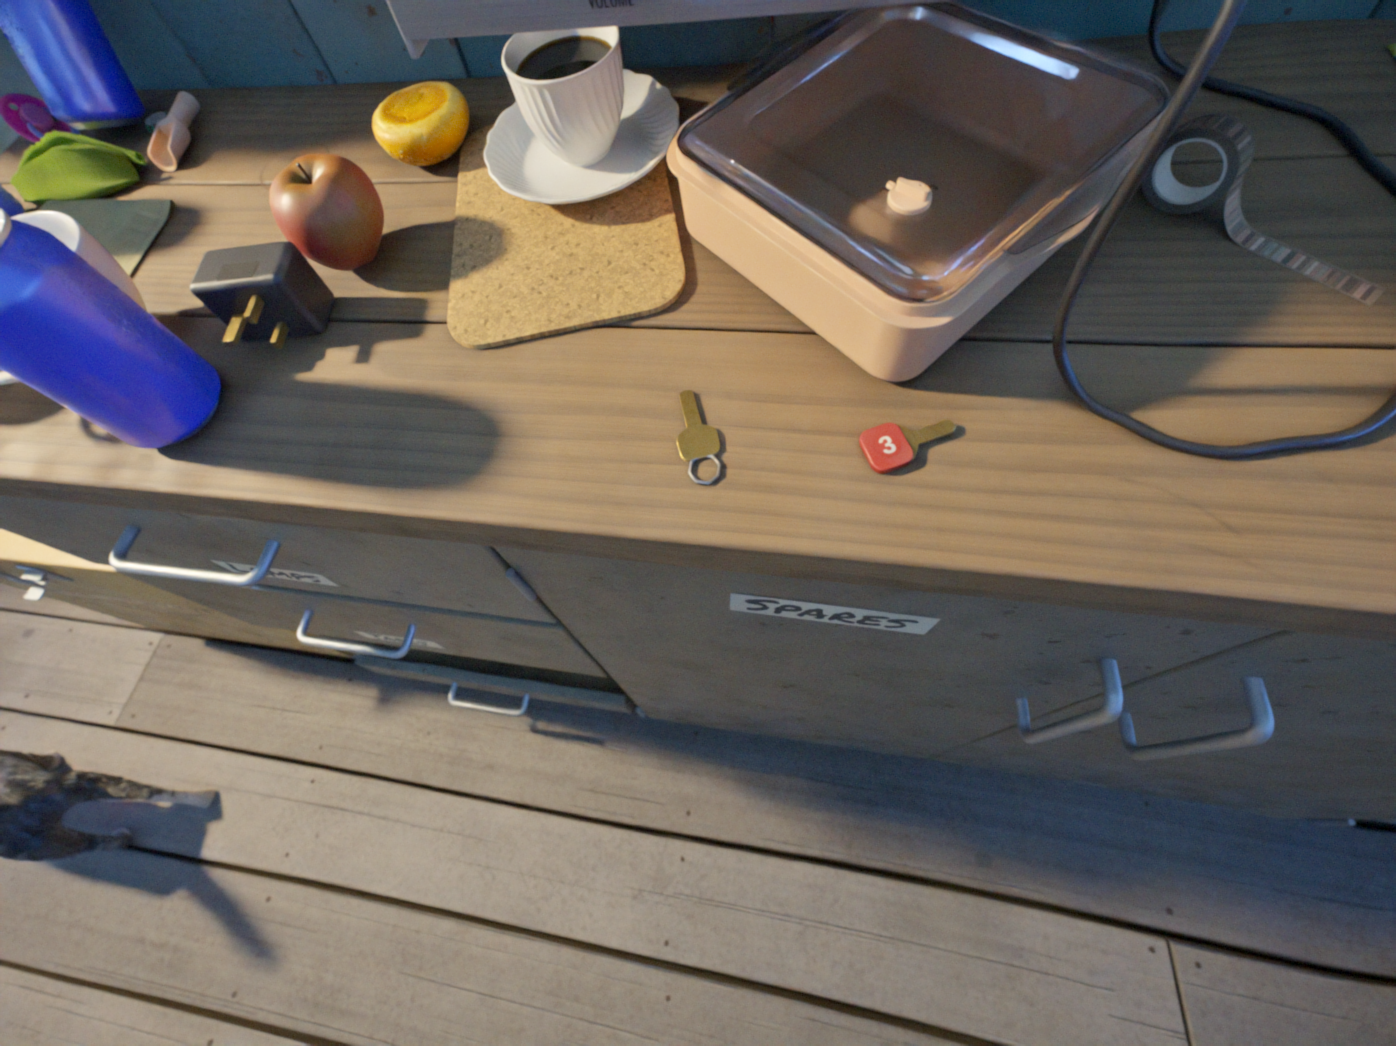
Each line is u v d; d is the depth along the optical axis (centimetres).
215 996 99.5
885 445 29.9
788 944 91.8
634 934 95.1
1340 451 27.3
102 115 51.6
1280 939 85.0
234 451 36.3
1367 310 30.2
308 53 53.3
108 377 31.8
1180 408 29.2
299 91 54.9
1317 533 25.8
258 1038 96.1
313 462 35.1
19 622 137.8
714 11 24.6
